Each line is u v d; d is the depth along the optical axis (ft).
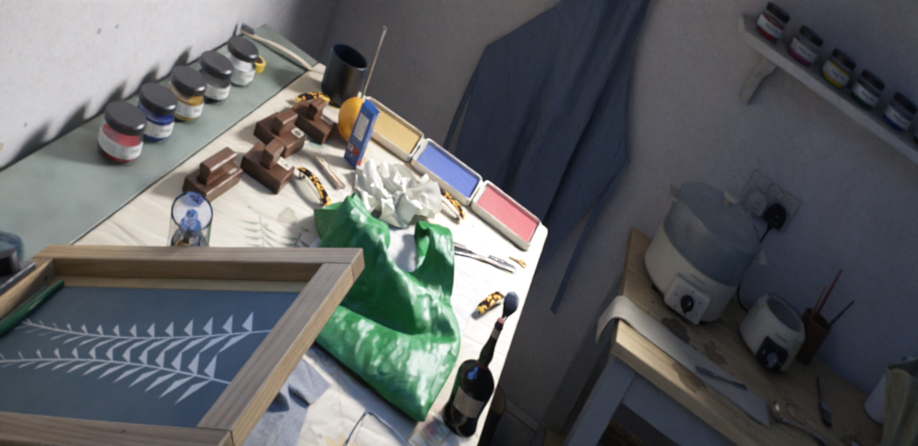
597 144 7.855
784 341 7.195
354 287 4.593
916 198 7.416
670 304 7.147
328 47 8.501
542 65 7.791
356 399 4.124
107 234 4.100
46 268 3.415
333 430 3.912
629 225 8.199
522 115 7.953
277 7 6.866
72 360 2.866
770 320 7.223
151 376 2.716
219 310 3.044
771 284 7.997
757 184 7.724
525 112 7.942
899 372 6.405
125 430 2.346
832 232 7.701
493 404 8.913
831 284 7.844
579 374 8.452
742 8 7.341
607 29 7.568
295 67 6.269
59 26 4.163
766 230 7.787
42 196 4.087
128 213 4.274
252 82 5.810
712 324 7.429
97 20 4.463
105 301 3.220
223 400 2.413
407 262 5.160
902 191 7.431
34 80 4.153
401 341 4.392
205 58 5.283
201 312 3.048
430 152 6.247
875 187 7.483
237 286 3.188
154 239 4.233
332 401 4.037
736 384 6.826
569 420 9.035
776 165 7.658
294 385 3.956
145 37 5.026
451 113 8.352
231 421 2.320
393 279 4.585
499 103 8.022
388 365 4.219
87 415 2.569
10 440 2.372
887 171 7.416
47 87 4.285
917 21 6.999
